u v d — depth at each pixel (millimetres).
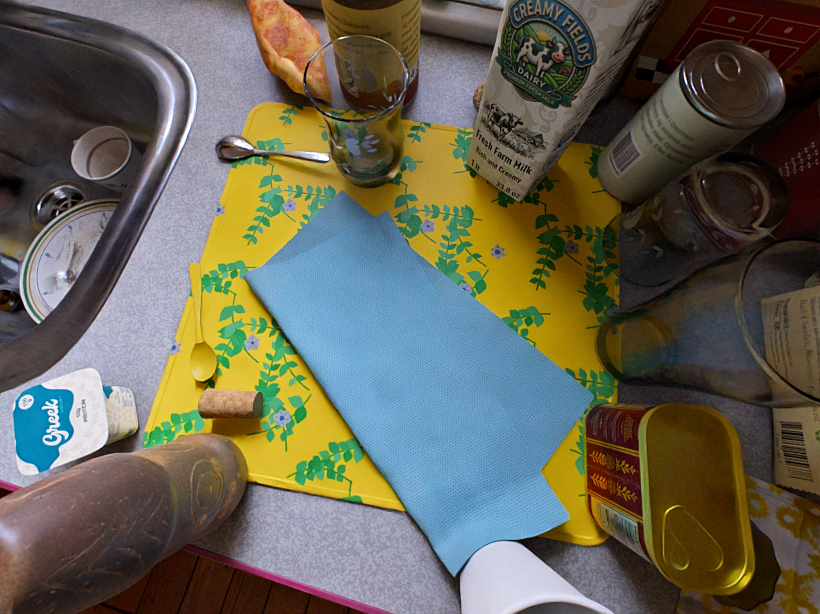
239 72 390
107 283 329
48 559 136
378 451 280
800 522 275
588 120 369
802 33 289
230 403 278
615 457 243
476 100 354
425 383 301
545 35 198
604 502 250
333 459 289
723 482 209
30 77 482
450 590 268
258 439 293
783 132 314
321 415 297
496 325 313
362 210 342
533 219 340
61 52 421
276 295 307
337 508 282
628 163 309
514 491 278
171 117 374
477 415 293
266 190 350
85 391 257
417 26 307
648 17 187
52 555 137
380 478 285
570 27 187
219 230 340
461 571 249
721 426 216
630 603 264
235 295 324
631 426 229
